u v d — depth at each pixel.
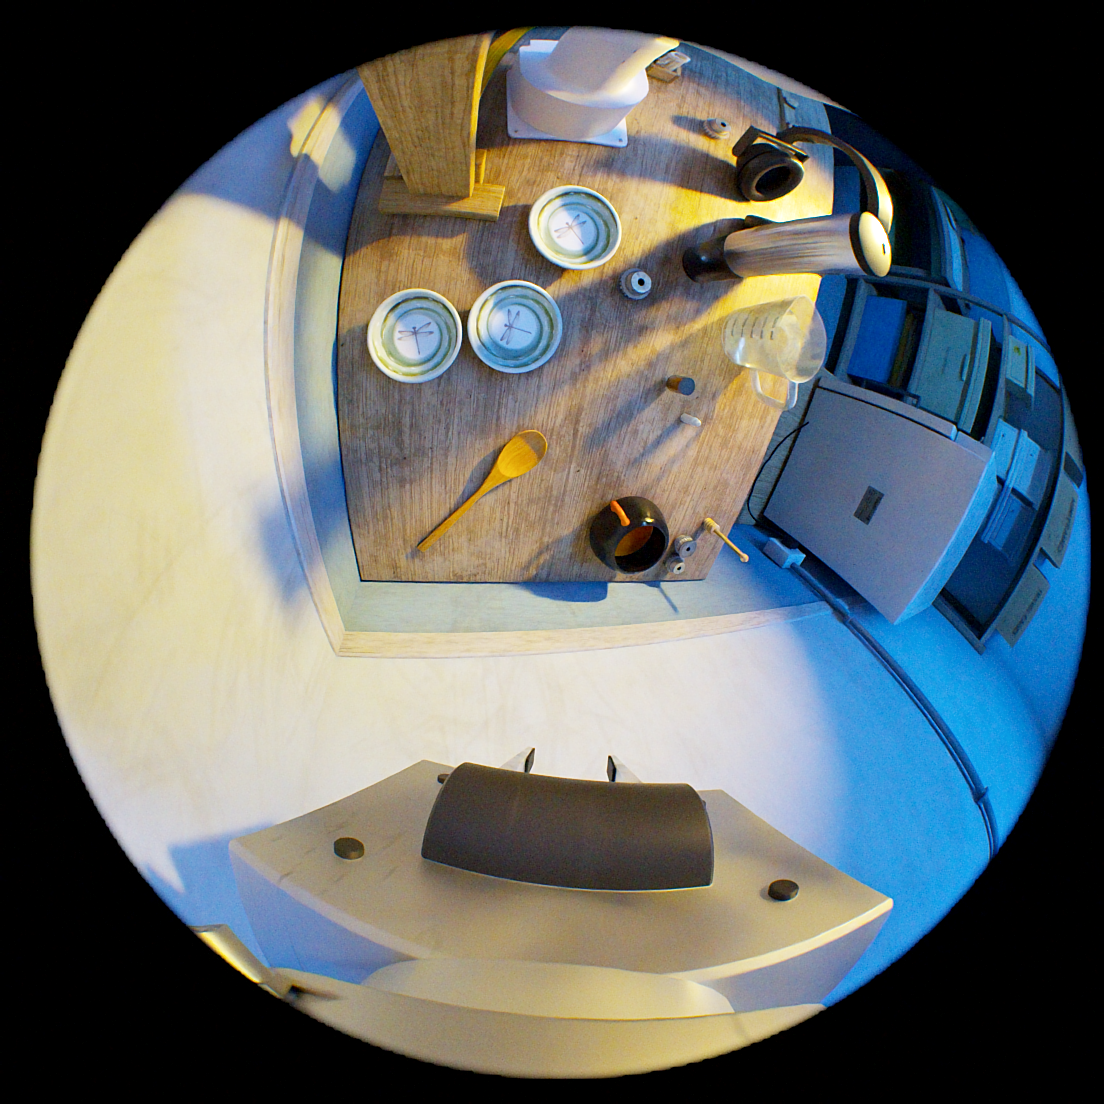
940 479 0.396
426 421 0.325
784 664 0.441
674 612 0.510
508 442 0.351
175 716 0.076
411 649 0.347
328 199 0.126
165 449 0.077
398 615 0.392
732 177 0.198
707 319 0.319
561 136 0.157
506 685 0.343
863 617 0.614
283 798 0.151
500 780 0.061
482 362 0.304
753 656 0.448
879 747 0.301
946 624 0.695
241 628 0.149
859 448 0.592
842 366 1.166
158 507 0.078
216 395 0.107
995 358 0.406
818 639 0.511
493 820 0.050
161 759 0.056
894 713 0.357
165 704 0.071
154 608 0.075
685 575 0.582
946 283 0.424
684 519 0.500
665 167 0.193
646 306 0.300
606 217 0.222
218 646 0.123
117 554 0.053
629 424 0.385
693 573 0.585
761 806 0.246
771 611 0.553
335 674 0.296
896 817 0.198
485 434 0.352
